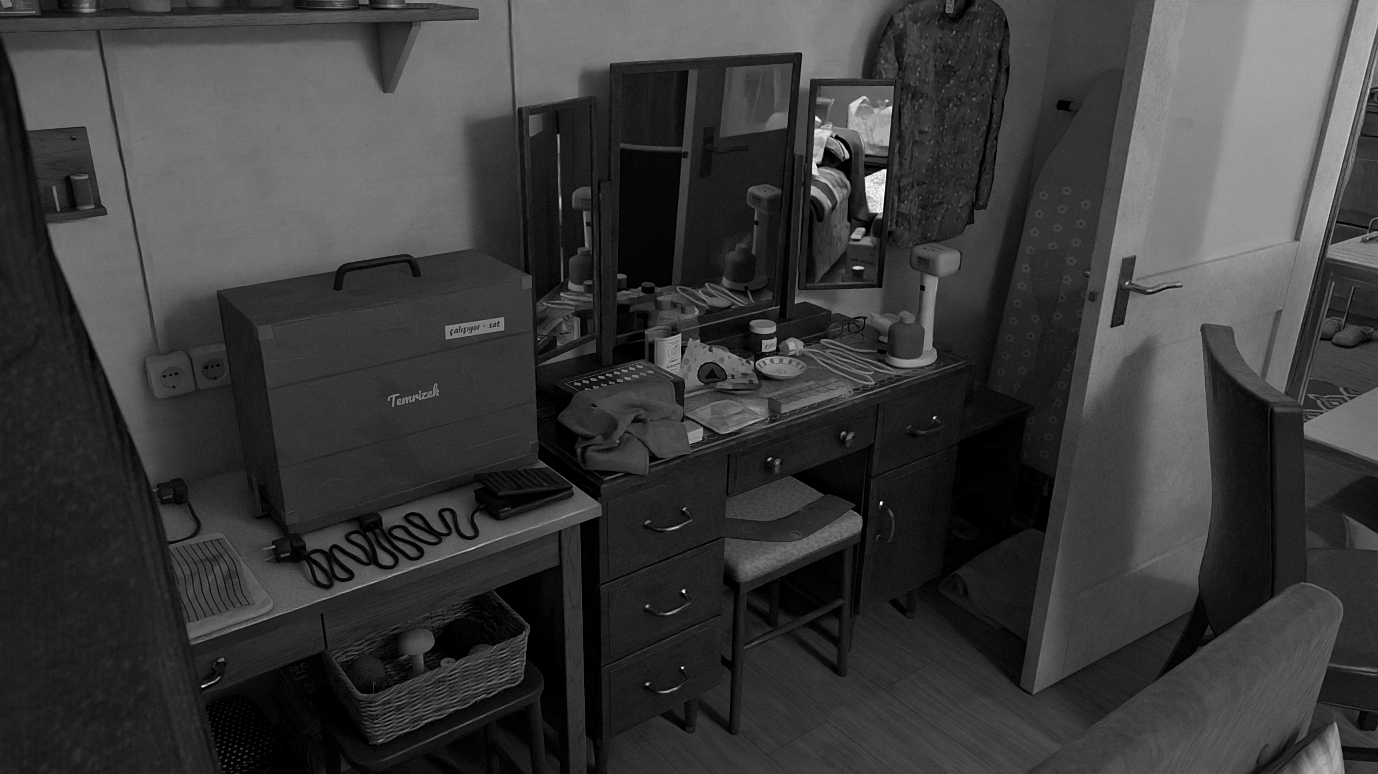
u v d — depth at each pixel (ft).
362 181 6.449
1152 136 6.862
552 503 6.177
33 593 1.612
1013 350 10.521
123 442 1.892
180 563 5.447
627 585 6.813
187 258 5.969
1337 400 14.176
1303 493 6.136
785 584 9.875
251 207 6.095
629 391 6.752
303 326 5.408
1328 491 11.795
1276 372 8.941
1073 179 9.880
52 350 1.624
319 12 5.413
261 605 5.132
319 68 6.083
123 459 1.897
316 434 5.640
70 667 1.666
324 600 5.253
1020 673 8.726
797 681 8.577
